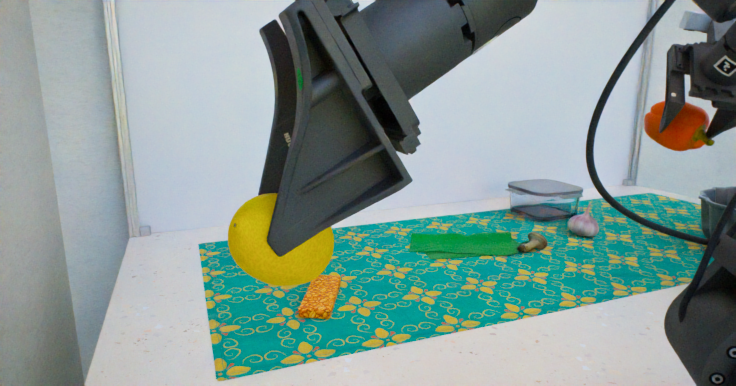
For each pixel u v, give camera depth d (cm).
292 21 20.9
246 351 56.8
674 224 106.1
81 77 94.4
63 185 97.0
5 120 71.2
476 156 126.2
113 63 91.1
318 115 23.9
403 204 121.5
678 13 148.2
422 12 25.5
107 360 55.2
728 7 60.0
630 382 50.8
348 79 22.2
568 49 129.6
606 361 54.6
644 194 134.2
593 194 134.8
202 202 104.0
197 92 99.2
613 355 55.8
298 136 23.1
